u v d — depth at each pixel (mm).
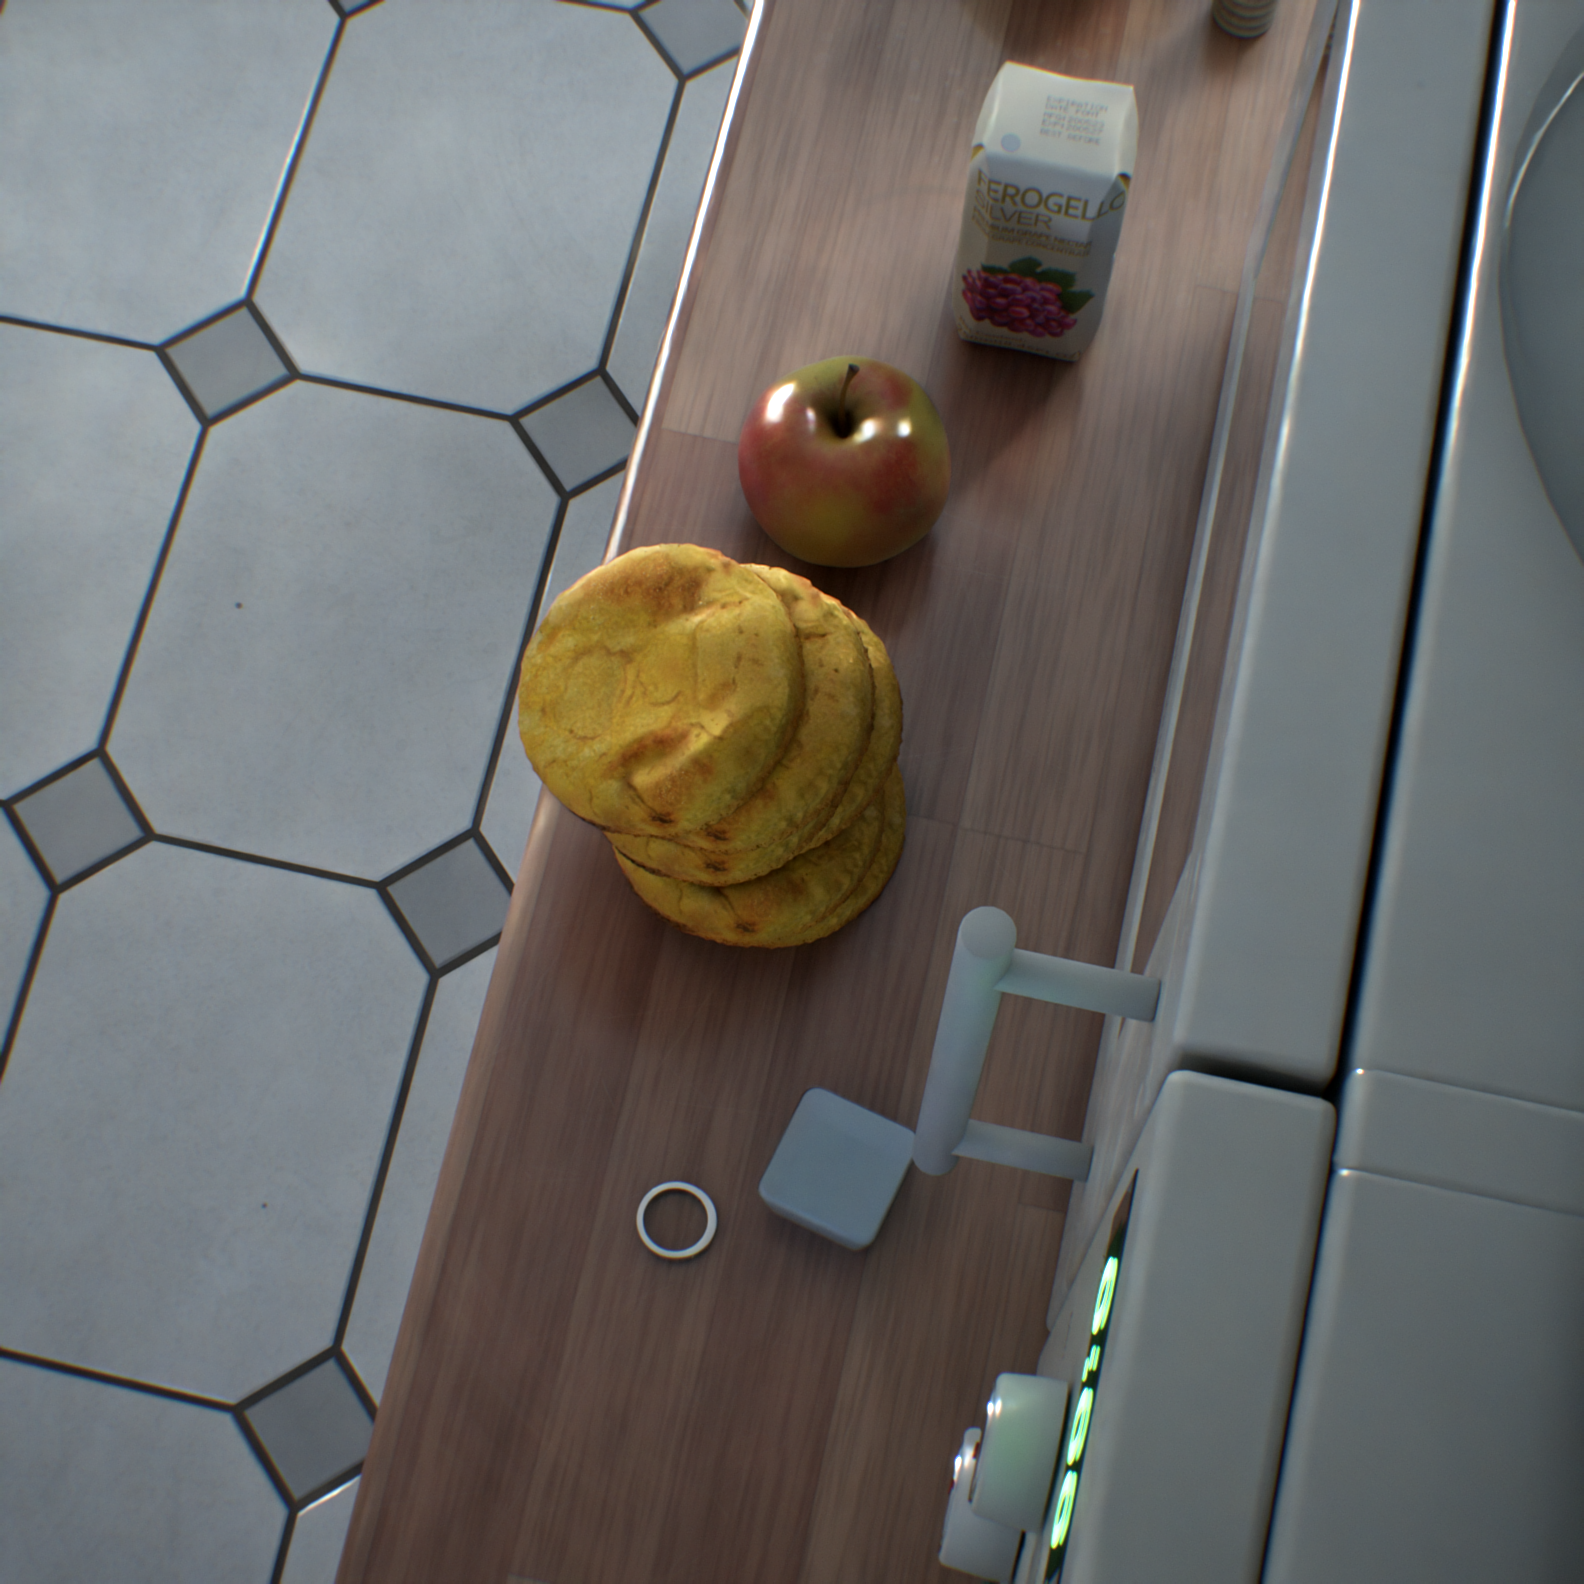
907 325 973
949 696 927
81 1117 1810
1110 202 885
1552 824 625
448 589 1939
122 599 1931
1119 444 959
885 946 898
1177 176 996
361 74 2077
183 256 2022
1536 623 642
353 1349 1765
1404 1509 574
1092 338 959
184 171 2046
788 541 910
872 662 867
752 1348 855
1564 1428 581
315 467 1968
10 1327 1763
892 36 1013
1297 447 657
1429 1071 606
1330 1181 602
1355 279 673
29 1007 1833
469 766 1897
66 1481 1732
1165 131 1002
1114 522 950
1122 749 922
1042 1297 862
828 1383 852
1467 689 636
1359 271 674
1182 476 956
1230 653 674
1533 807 627
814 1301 860
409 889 1867
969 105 1003
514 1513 836
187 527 1951
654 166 2058
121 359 1993
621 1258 863
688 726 807
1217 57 1013
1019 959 676
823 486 894
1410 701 636
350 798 1887
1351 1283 590
